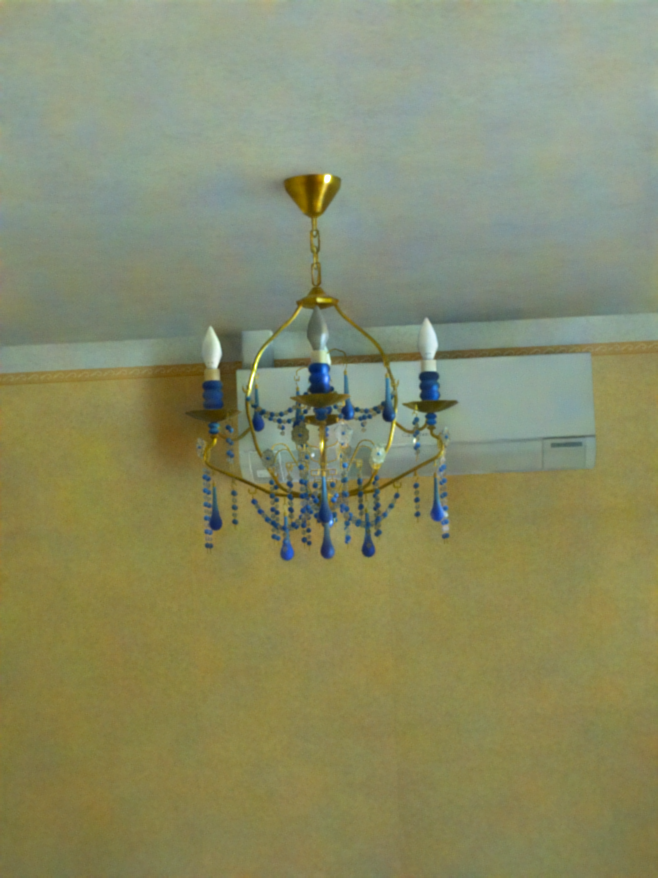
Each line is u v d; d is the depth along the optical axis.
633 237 3.393
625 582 4.437
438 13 1.950
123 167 2.630
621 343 4.483
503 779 4.423
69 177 2.681
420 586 4.477
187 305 4.029
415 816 4.433
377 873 4.430
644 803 4.391
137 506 4.552
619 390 4.476
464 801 4.426
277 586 4.506
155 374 4.574
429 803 4.433
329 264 3.557
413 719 4.453
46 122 2.349
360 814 4.445
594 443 4.279
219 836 4.469
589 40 2.076
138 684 4.515
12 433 4.593
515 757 4.425
